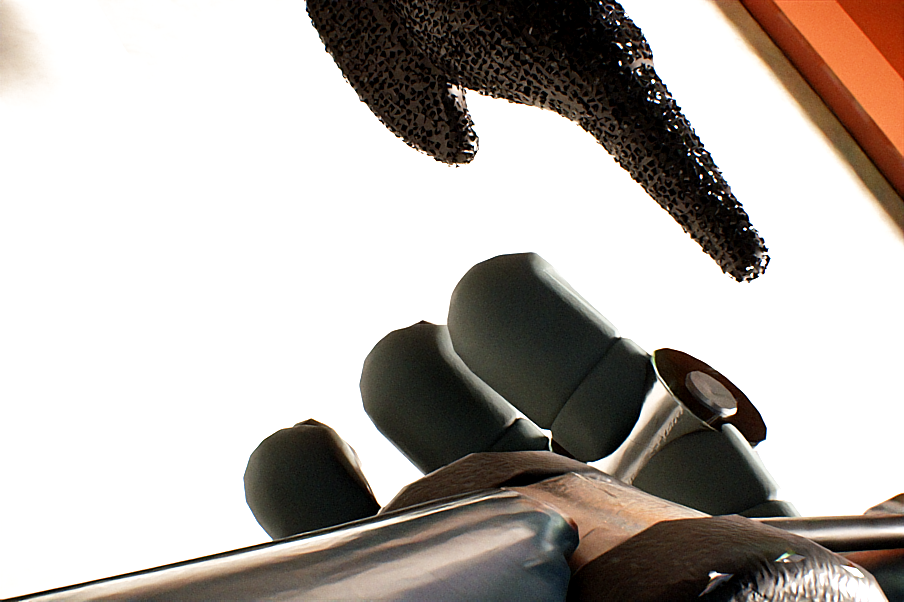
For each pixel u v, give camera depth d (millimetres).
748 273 267
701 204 267
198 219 312
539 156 405
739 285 420
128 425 252
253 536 256
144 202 302
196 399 270
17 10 316
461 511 54
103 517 232
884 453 406
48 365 247
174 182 315
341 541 51
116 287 276
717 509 116
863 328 445
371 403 147
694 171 268
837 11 573
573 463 66
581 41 274
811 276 447
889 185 524
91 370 254
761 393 391
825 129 523
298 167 345
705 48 510
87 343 258
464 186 377
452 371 145
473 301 133
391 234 348
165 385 266
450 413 143
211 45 357
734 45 525
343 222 342
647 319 383
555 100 282
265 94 356
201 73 348
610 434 127
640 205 418
